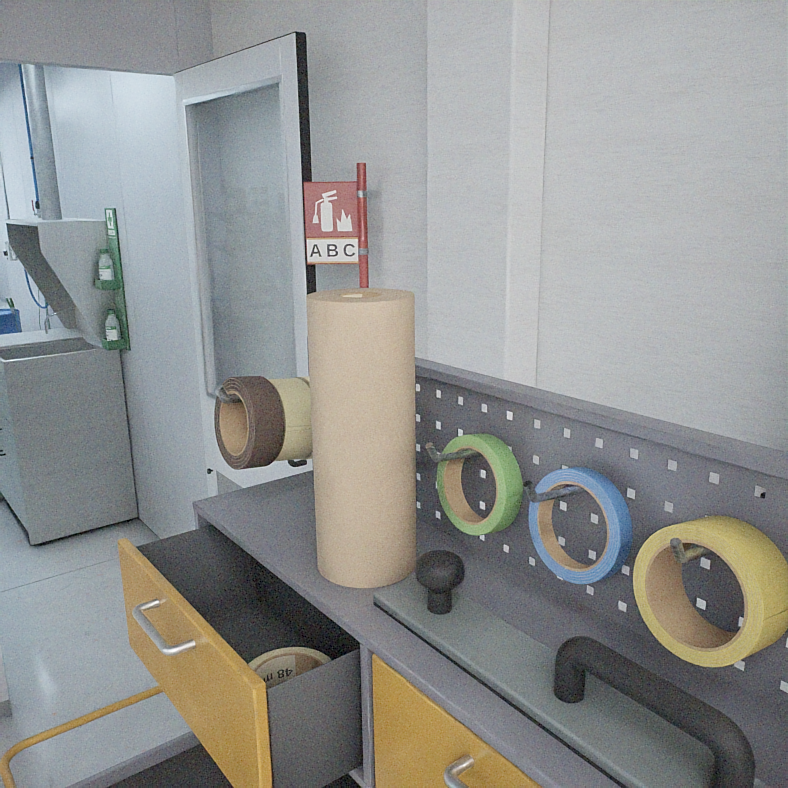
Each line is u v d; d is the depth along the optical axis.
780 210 1.168
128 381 3.908
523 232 1.520
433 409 0.881
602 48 1.371
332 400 0.740
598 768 0.533
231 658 0.696
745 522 0.574
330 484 0.767
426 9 1.718
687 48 1.243
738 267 1.237
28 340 4.026
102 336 3.831
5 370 3.587
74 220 3.782
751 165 1.192
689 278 1.310
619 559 0.653
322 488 0.777
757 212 1.197
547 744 0.560
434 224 1.669
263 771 0.679
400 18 1.793
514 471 0.752
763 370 1.232
